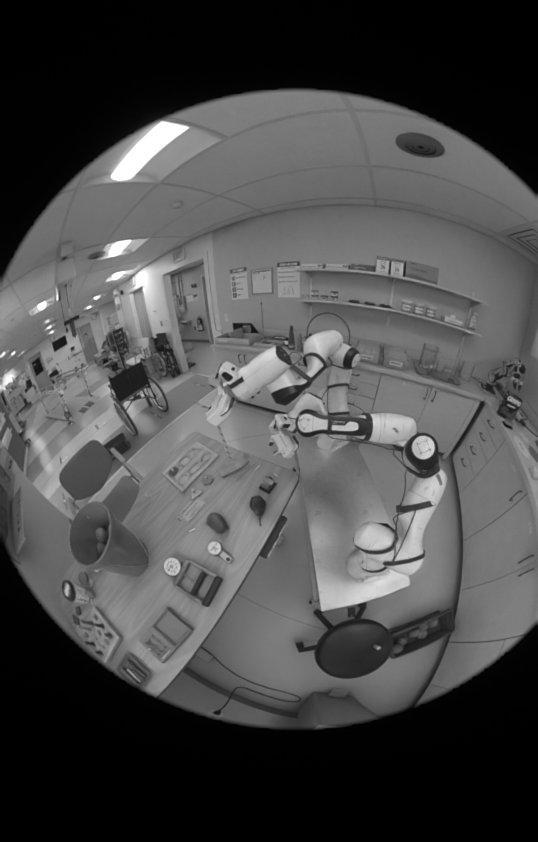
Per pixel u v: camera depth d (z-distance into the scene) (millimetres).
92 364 5591
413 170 338
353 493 966
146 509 643
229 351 2136
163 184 410
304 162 492
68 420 2139
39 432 1774
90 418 2340
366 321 1805
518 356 1105
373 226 1178
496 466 873
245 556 551
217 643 502
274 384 581
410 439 487
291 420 768
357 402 1847
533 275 510
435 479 440
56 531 452
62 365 4488
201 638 254
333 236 1388
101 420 2306
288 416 783
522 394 1046
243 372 509
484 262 849
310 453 1214
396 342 1791
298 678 312
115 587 291
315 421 632
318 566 657
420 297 1418
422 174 341
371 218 1129
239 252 1805
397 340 1774
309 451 1228
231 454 960
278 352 490
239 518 679
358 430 585
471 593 470
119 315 3608
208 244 1829
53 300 1004
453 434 1547
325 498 950
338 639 397
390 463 1786
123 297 3140
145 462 1729
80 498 660
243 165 476
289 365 513
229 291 2187
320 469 1110
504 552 436
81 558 208
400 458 1829
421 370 1538
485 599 321
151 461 1751
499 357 1266
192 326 5391
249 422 2339
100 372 4414
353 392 1804
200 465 883
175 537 569
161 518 625
